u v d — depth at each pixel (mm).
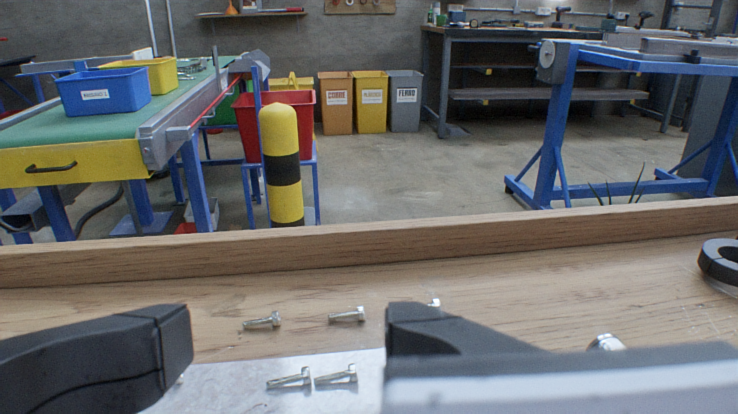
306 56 3734
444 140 3475
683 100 3894
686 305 344
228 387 272
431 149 3258
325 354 300
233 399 263
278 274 396
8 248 361
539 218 413
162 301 358
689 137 2526
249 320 328
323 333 324
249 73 2074
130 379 91
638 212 428
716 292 358
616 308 344
